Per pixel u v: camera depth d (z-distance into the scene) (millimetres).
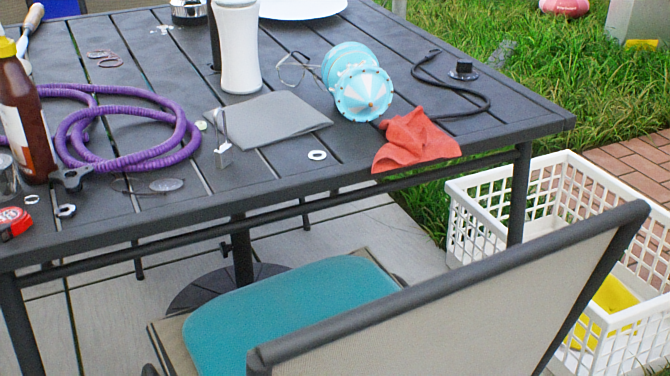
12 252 835
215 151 997
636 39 3248
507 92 1244
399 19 1615
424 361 674
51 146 963
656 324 1730
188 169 1009
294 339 510
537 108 1183
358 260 1193
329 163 1022
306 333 515
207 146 1071
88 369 1621
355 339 570
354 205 2228
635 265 1946
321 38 1506
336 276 1153
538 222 2054
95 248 880
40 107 929
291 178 982
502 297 663
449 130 1116
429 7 3914
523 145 1229
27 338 969
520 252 601
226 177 988
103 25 1596
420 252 2007
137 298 1839
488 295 643
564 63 3164
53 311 1798
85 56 1420
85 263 964
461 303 624
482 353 742
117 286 1883
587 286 765
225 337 1034
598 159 2480
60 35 1537
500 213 1955
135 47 1465
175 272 1934
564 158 1955
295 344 508
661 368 1592
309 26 1581
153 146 1073
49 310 1801
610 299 1766
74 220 896
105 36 1529
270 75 1323
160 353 1074
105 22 1616
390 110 1181
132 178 987
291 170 1004
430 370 698
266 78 1310
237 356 1004
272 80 1301
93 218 899
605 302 1769
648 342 1675
